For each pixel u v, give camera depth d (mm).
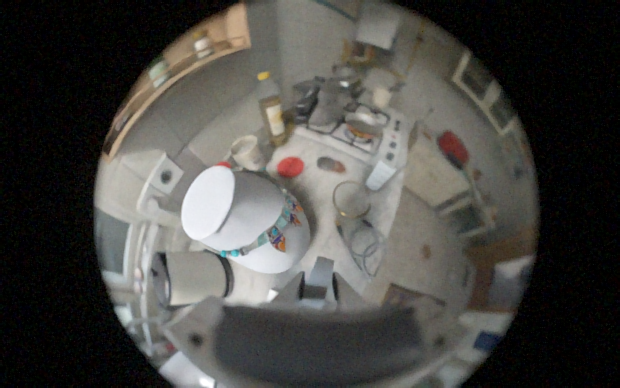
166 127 105
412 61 349
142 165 81
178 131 146
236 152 347
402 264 1163
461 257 1144
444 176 890
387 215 384
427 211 1384
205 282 198
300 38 170
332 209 385
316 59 333
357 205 392
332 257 340
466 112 374
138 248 114
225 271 286
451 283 1021
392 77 678
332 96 330
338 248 348
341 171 430
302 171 426
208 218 114
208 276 215
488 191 674
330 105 367
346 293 82
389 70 601
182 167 215
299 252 220
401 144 514
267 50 160
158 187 141
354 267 331
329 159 437
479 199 608
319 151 460
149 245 148
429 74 370
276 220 181
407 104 871
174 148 161
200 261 215
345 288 89
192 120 167
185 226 109
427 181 1117
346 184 415
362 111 588
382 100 577
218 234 119
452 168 737
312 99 267
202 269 206
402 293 1048
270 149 462
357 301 70
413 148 934
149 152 89
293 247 204
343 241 348
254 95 289
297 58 268
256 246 160
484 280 874
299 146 467
